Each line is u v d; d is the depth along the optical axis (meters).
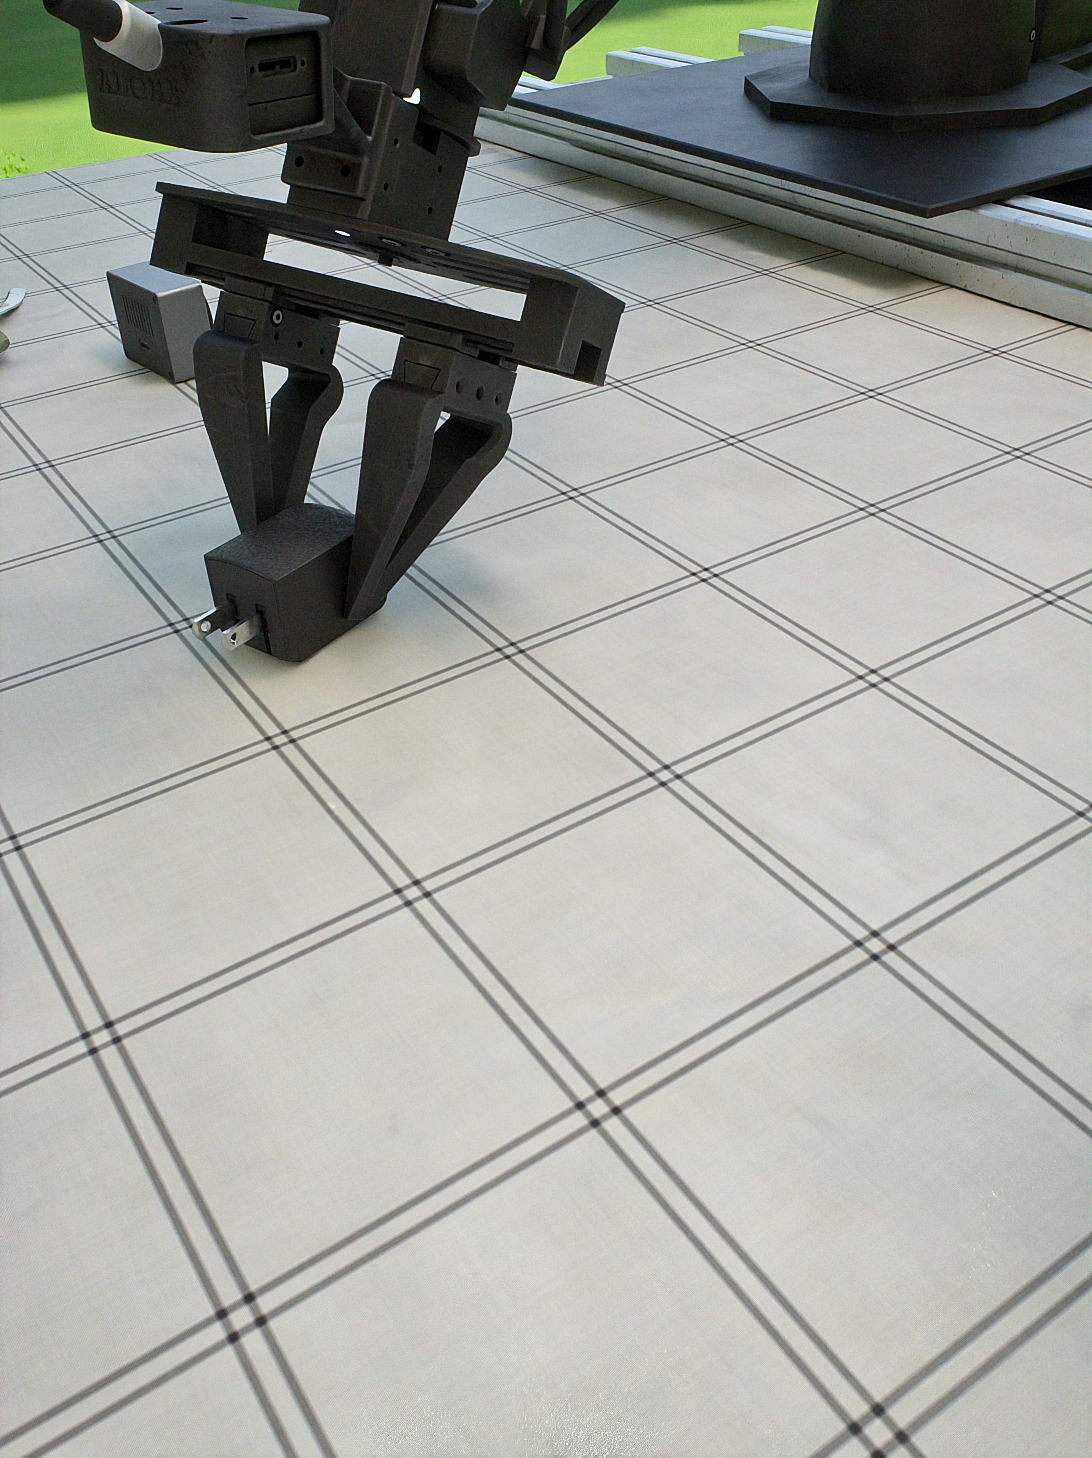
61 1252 0.243
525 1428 0.214
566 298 0.352
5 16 7.890
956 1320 0.226
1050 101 0.760
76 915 0.317
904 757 0.354
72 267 0.759
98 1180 0.256
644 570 0.443
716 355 0.603
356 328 0.654
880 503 0.476
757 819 0.336
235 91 0.290
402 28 0.348
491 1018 0.285
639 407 0.557
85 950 0.307
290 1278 0.237
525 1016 0.285
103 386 0.603
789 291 0.673
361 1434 0.214
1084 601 0.415
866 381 0.571
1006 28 0.764
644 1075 0.271
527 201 0.838
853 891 0.313
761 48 1.088
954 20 0.754
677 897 0.314
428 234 0.386
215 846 0.336
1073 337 0.604
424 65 0.353
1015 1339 0.223
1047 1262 0.234
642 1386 0.219
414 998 0.291
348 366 0.611
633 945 0.301
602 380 0.381
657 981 0.292
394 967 0.299
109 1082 0.275
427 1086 0.271
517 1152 0.257
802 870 0.319
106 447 0.546
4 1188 0.255
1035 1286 0.230
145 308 0.591
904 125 0.749
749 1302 0.230
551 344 0.355
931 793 0.341
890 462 0.504
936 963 0.293
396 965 0.299
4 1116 0.269
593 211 0.812
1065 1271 0.232
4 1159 0.261
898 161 0.696
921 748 0.357
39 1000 0.295
